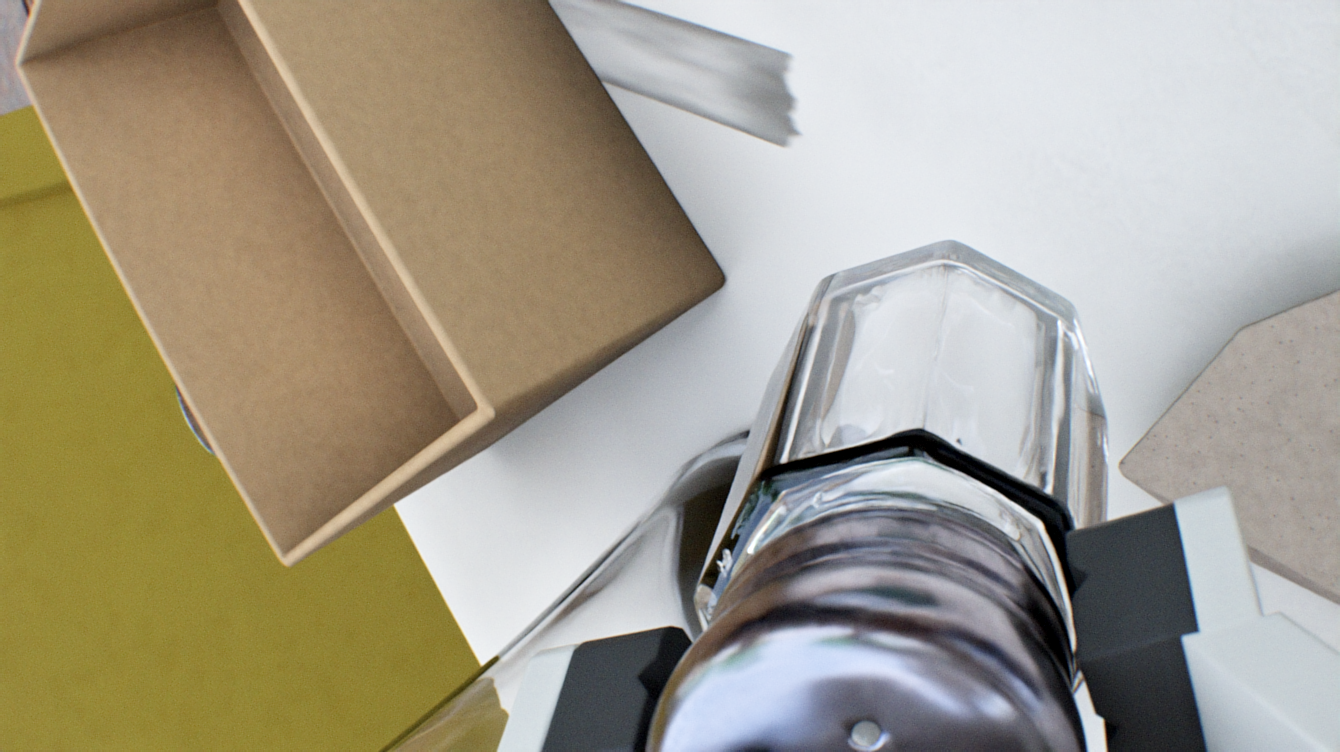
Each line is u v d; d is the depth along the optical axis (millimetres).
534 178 307
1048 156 263
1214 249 246
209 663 794
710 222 332
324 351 408
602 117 329
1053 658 87
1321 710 71
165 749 760
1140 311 264
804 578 89
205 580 799
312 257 418
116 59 395
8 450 701
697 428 366
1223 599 84
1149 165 249
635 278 315
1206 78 233
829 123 296
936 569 91
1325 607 259
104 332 759
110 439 756
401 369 424
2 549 692
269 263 407
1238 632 81
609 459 396
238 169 412
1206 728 87
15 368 709
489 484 443
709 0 302
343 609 880
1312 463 222
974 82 267
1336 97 216
